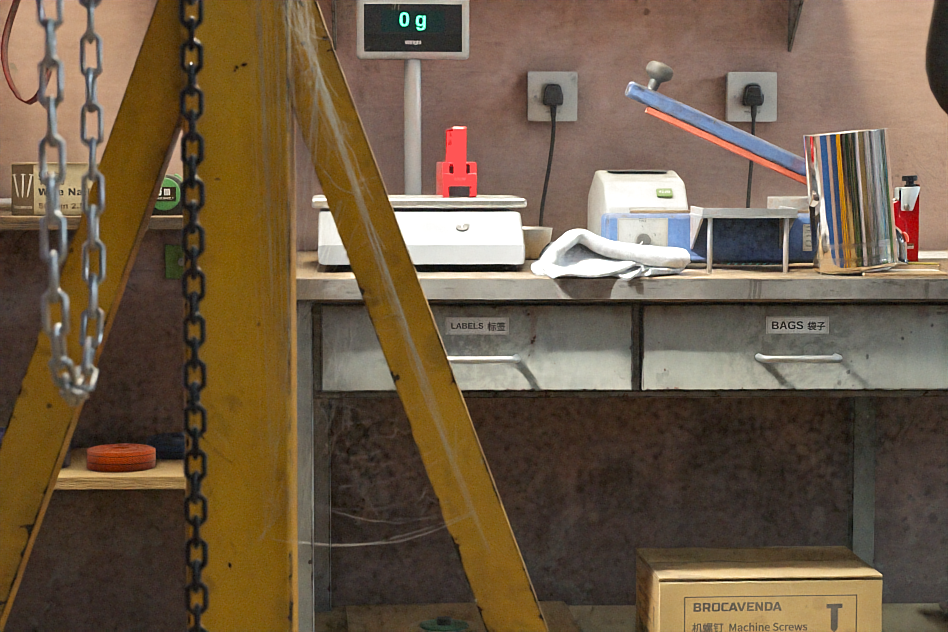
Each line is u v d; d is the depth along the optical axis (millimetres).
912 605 3777
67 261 1781
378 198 1786
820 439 3798
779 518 3807
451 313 2985
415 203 3145
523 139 3737
